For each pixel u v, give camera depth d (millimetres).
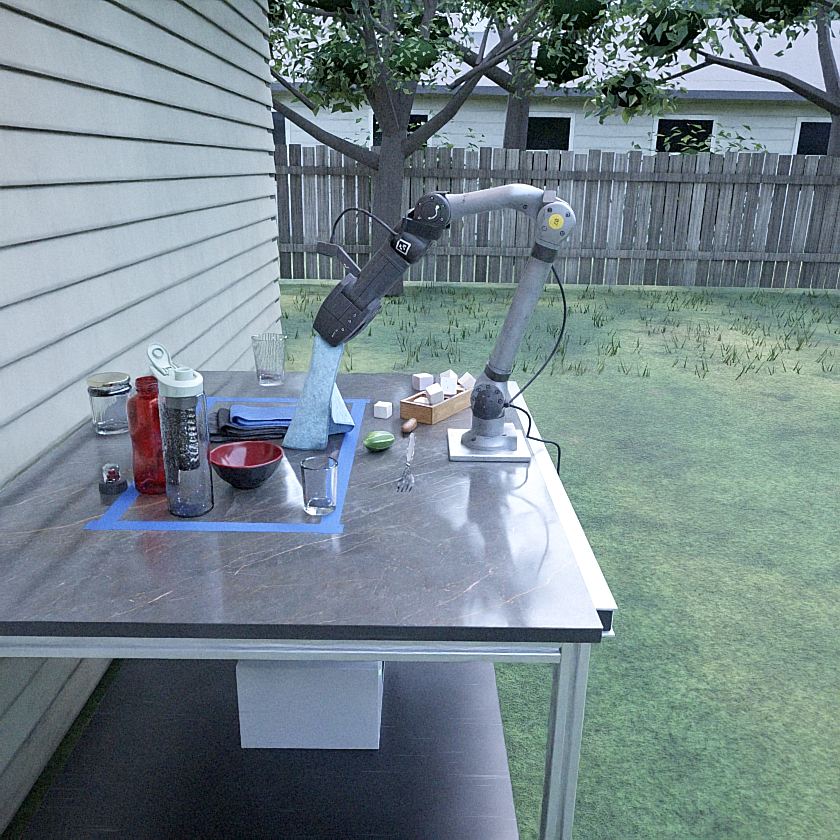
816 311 7558
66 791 1386
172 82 2559
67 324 1824
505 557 1114
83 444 1524
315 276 8903
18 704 1646
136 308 2282
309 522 1211
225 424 1549
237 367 3527
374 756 1482
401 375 2068
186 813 1344
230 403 1800
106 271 2035
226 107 3237
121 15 2130
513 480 1388
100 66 1989
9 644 969
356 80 7626
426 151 8469
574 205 8644
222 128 3193
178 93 2611
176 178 2632
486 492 1335
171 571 1059
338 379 2018
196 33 2799
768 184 8567
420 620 956
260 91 3893
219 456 1355
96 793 1383
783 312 7344
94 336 1989
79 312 1890
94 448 1504
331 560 1096
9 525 1182
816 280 8898
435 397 1689
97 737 1517
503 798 1389
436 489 1344
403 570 1073
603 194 8606
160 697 1633
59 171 1770
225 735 1529
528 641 953
